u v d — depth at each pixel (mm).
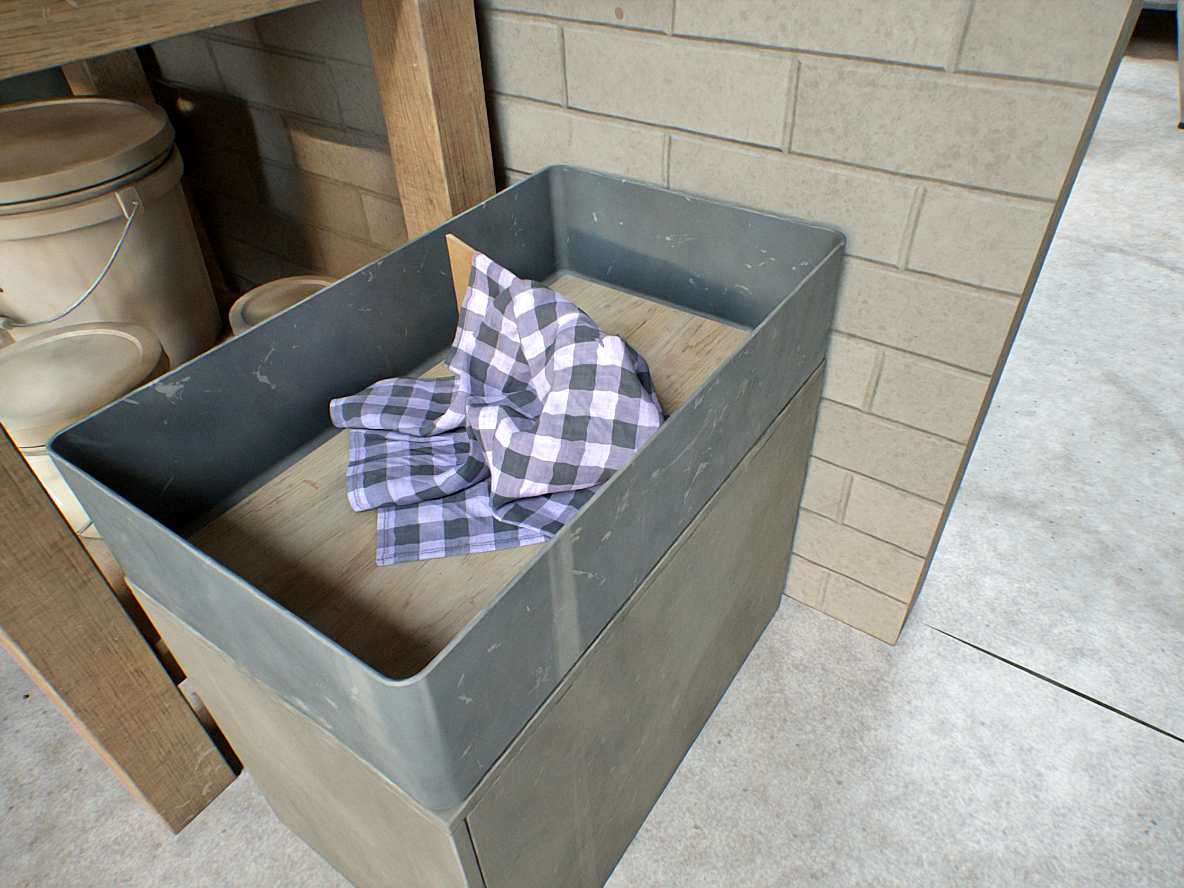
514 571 505
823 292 627
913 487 762
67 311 825
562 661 455
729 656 814
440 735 367
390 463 566
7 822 783
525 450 503
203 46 1024
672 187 732
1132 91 2283
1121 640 899
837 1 568
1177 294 1451
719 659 781
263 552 525
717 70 646
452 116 728
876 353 705
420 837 455
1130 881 711
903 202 618
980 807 762
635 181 752
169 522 553
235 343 546
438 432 586
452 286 708
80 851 759
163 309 920
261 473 604
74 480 458
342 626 477
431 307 695
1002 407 1221
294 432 617
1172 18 2837
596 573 450
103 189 812
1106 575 969
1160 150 1954
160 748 709
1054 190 555
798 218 676
